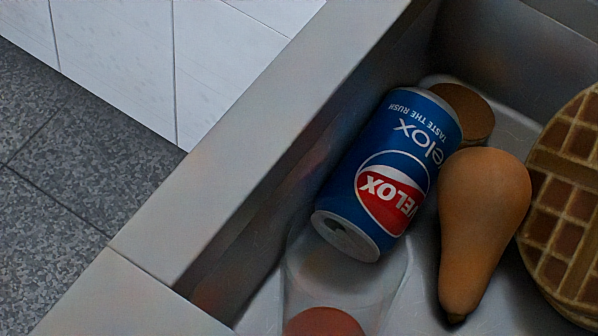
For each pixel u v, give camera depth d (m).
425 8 0.723
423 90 0.735
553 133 0.735
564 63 0.750
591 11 0.698
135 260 0.559
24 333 1.484
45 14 1.627
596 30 0.708
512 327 0.720
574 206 0.700
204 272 0.590
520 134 0.812
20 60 1.754
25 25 1.695
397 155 0.707
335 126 0.675
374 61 0.675
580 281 0.678
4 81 1.728
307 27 0.658
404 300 0.726
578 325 0.694
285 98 0.626
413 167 0.709
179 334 0.538
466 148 0.716
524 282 0.740
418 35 0.746
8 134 1.670
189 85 1.521
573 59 0.742
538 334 0.718
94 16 1.539
